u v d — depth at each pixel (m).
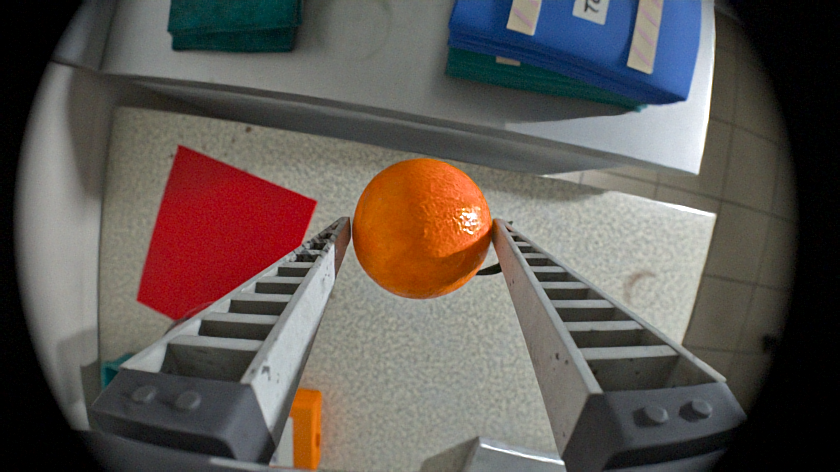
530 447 0.383
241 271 0.373
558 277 0.109
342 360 0.380
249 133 0.359
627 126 0.306
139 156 0.366
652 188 1.183
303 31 0.308
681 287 0.358
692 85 0.299
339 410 0.386
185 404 0.059
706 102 0.300
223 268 0.374
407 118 0.338
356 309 0.374
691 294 0.359
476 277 0.365
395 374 0.379
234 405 0.061
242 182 0.363
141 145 0.365
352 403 0.385
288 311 0.088
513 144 0.370
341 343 0.378
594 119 0.307
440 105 0.311
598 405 0.060
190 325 0.082
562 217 0.356
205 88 0.350
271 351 0.075
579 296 0.100
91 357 0.383
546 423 0.379
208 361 0.077
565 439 0.071
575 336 0.081
